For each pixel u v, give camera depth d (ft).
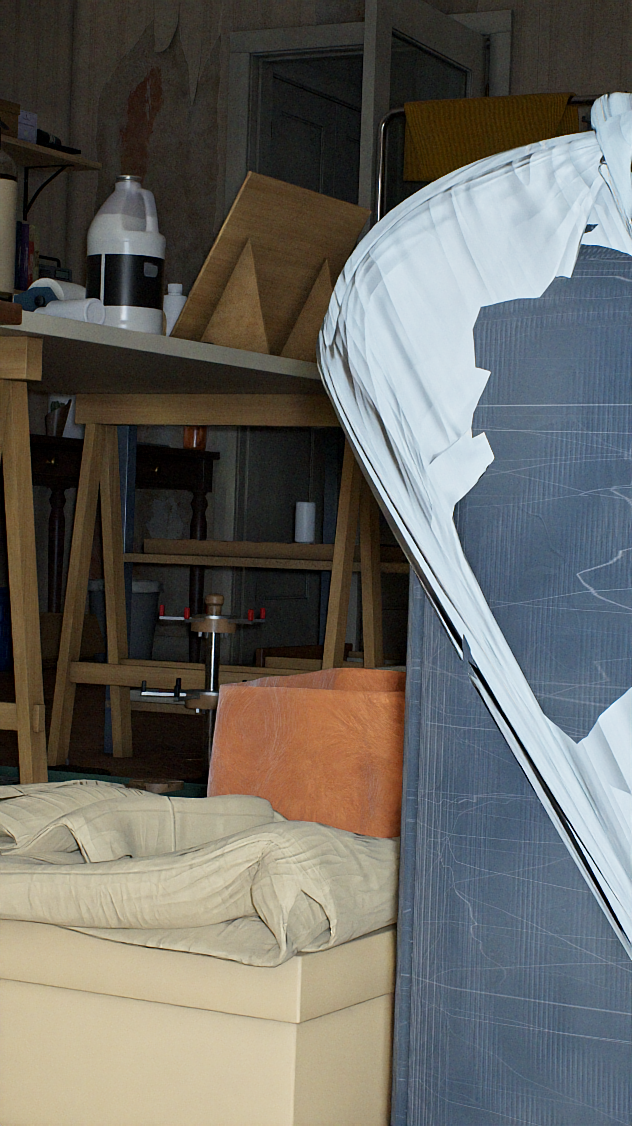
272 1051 3.907
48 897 3.990
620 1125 2.989
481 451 3.094
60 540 27.089
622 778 2.976
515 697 3.050
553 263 3.066
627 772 2.973
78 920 3.989
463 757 3.102
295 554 15.107
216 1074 3.962
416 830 3.190
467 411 3.105
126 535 15.372
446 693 3.132
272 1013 3.892
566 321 3.041
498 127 18.587
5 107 25.063
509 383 3.077
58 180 27.304
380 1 22.422
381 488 3.193
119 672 14.379
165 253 26.870
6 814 4.416
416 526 3.140
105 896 3.941
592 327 3.021
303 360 13.302
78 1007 4.104
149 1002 4.030
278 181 12.395
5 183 10.289
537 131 18.418
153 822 4.326
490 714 3.078
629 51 24.266
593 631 3.002
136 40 27.069
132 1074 4.046
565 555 3.027
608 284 3.026
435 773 3.150
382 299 3.181
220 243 12.250
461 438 3.111
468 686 3.098
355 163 29.602
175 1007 4.003
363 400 3.196
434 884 3.146
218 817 4.440
